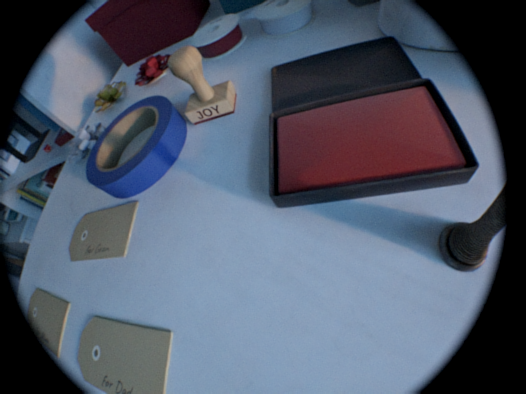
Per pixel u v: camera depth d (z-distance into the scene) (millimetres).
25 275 223
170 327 130
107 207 211
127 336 135
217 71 252
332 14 227
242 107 202
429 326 86
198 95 195
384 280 102
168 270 150
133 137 252
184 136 210
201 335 122
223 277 133
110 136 232
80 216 224
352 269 110
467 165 102
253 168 164
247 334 113
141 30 338
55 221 242
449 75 137
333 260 115
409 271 99
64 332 160
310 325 105
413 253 102
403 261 102
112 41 354
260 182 156
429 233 103
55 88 356
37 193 747
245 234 141
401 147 114
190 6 337
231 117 201
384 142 119
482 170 104
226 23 257
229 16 266
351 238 117
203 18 374
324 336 100
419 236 104
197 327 125
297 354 101
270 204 144
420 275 96
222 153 184
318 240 123
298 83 185
